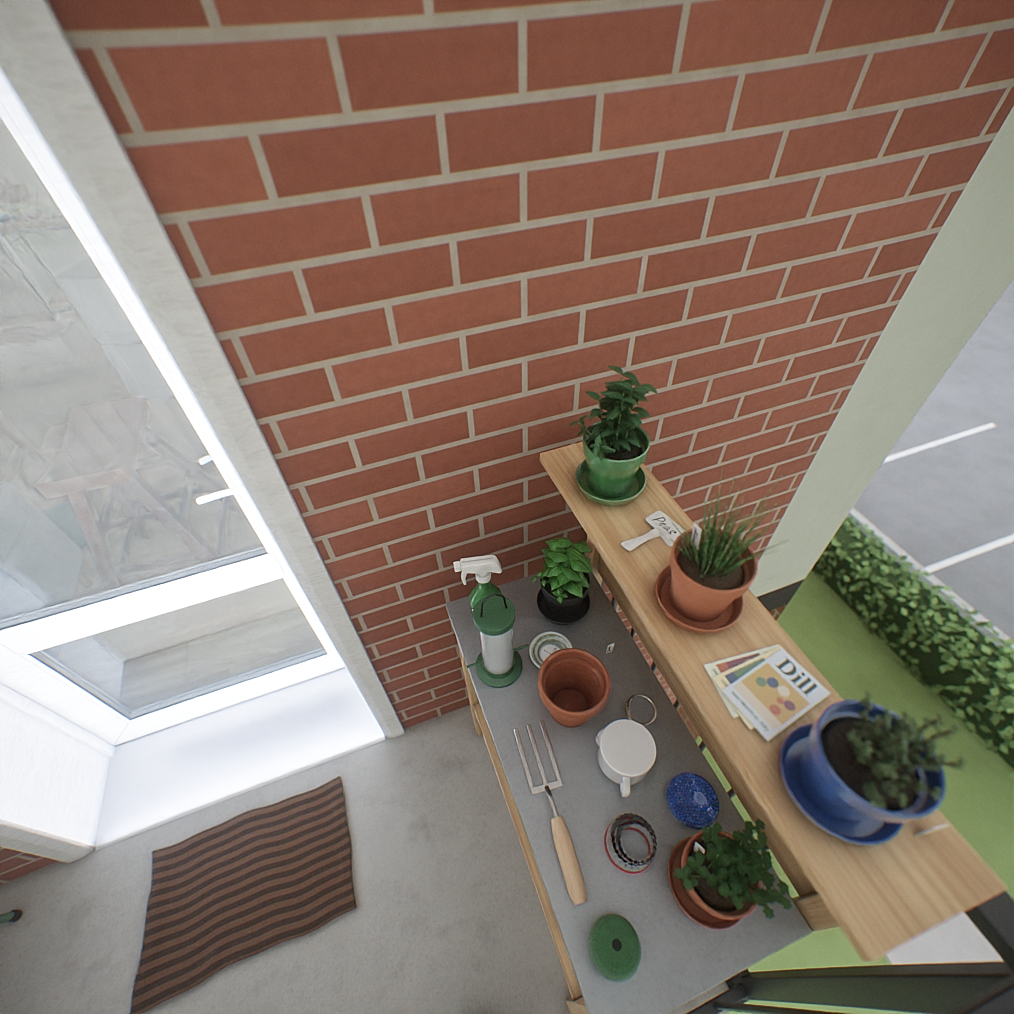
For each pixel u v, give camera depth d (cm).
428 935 145.1
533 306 87.2
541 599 123.7
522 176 72.5
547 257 82.1
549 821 92.3
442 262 76.9
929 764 47.5
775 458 146.7
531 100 66.7
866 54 78.2
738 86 74.5
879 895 52.7
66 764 160.7
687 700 103.7
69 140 54.1
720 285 97.8
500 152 69.5
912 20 77.4
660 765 97.9
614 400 80.0
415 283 77.6
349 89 59.8
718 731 64.5
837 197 93.5
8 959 147.0
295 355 78.8
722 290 98.8
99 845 163.2
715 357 110.6
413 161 66.7
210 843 161.7
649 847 88.2
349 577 118.0
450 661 161.4
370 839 161.4
